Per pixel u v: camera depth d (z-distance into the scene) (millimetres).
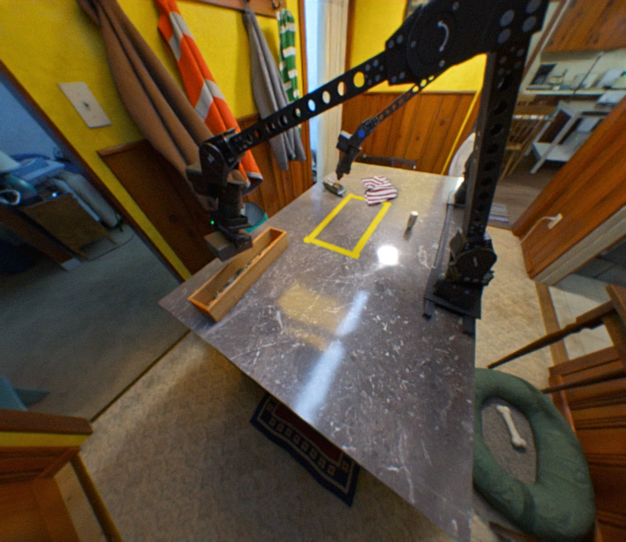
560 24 3003
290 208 972
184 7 765
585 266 1587
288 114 326
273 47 1141
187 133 752
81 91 628
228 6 871
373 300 569
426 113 1800
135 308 1605
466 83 1573
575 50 3071
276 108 1100
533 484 820
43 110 586
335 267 670
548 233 1640
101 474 933
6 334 1487
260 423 1034
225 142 369
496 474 786
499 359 1213
